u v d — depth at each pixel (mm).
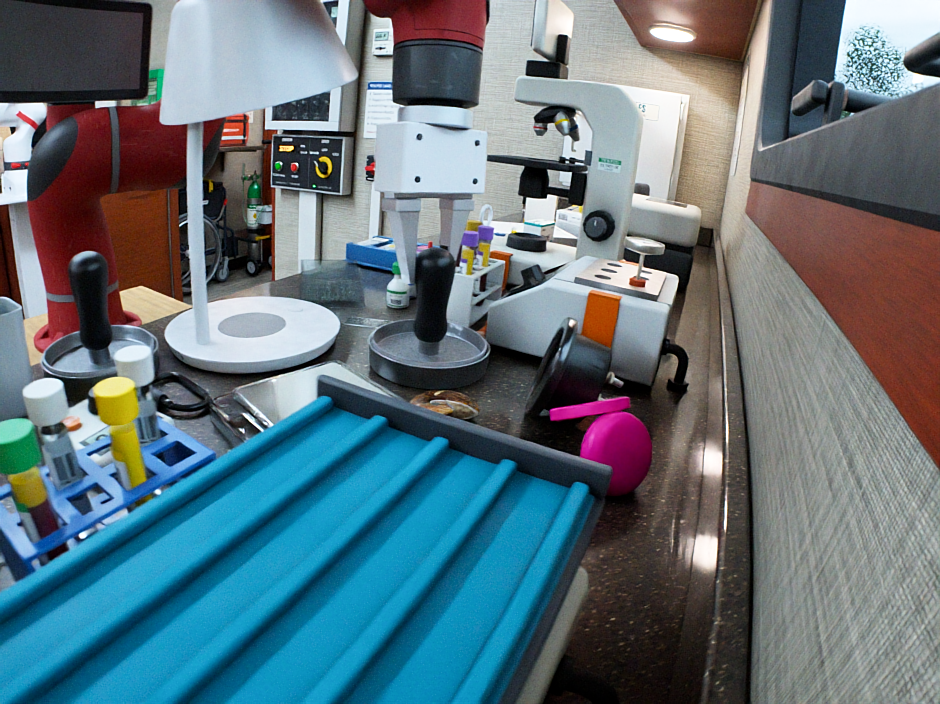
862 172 160
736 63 1310
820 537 149
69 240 680
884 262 136
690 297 901
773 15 547
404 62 426
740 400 386
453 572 158
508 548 170
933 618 77
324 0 1690
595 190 768
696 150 1447
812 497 171
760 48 762
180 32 368
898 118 128
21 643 103
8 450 159
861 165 162
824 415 184
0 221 1905
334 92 1789
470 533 171
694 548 309
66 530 184
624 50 1441
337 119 1816
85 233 702
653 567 293
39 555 170
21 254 1736
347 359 530
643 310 500
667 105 1347
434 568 151
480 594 150
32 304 1831
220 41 364
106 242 758
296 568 144
